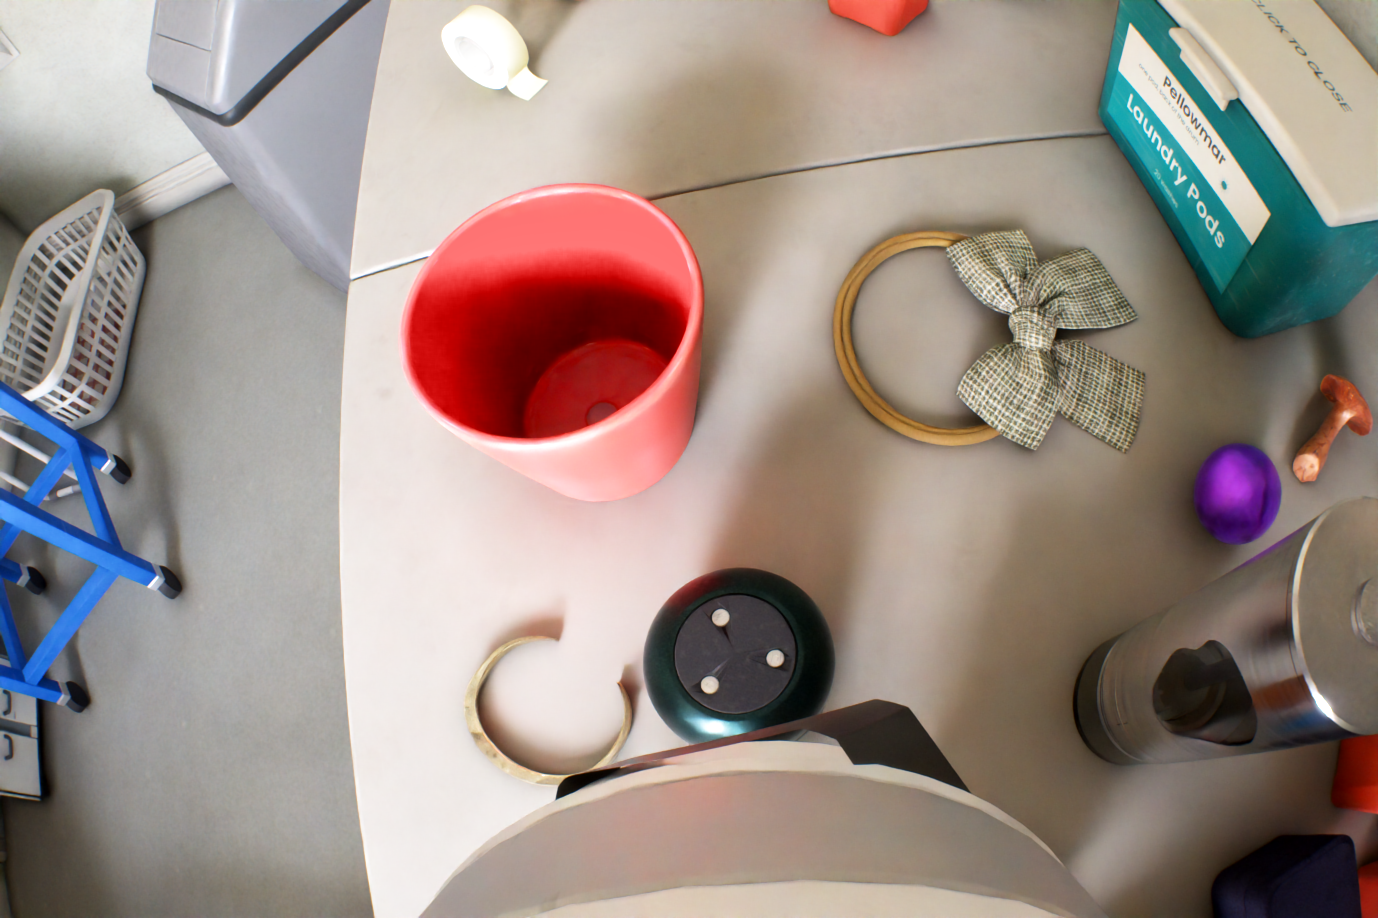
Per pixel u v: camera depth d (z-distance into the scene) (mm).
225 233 1740
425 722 316
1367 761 215
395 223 422
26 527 974
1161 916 239
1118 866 252
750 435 344
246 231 1725
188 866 1159
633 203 279
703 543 329
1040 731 280
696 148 410
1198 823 251
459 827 297
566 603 328
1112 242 356
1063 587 300
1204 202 305
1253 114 240
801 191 390
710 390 355
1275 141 232
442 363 292
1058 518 311
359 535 353
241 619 1337
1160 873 247
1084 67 404
